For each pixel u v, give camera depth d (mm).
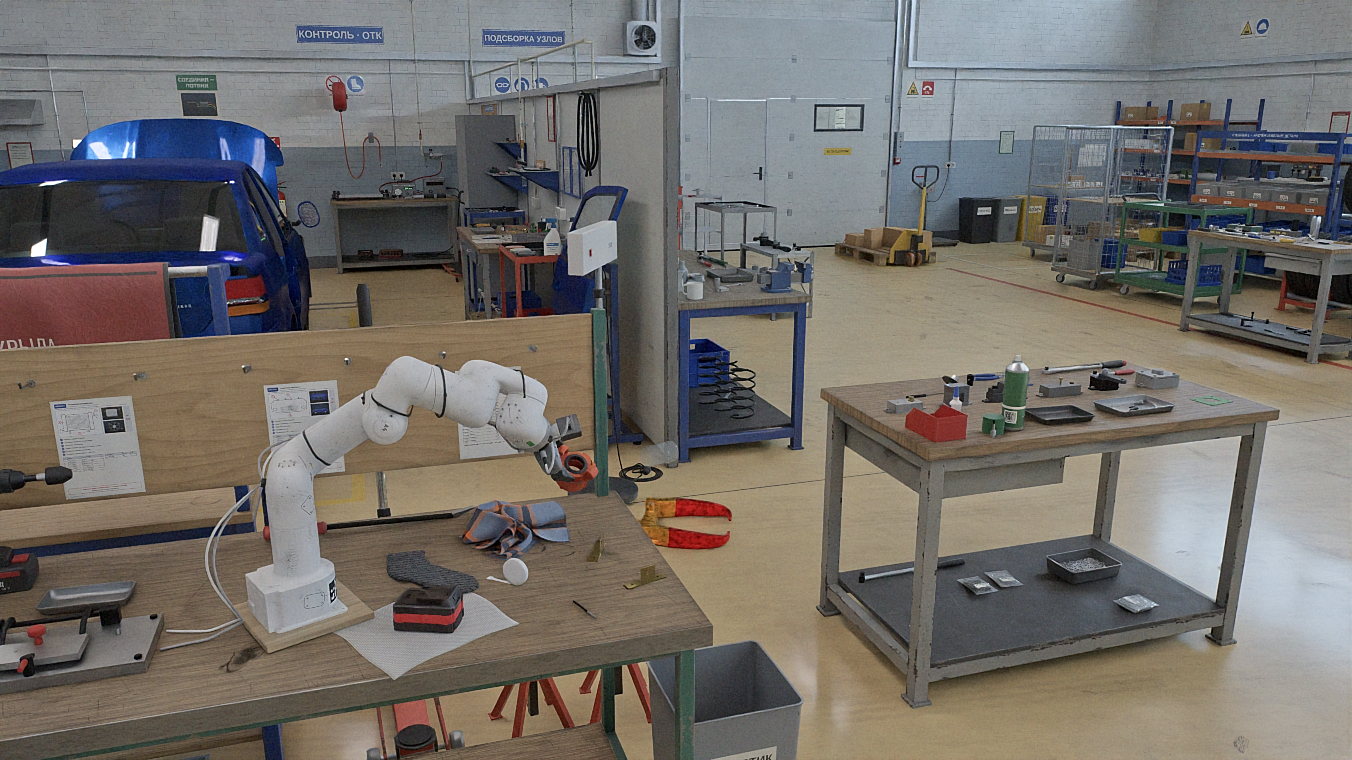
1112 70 14741
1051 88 14501
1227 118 12936
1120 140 10735
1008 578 3543
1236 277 11183
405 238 12245
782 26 12904
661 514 4486
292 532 1729
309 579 1757
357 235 12064
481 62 12006
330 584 1783
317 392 2122
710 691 2553
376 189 12000
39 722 1494
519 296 6075
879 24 13305
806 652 3357
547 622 1787
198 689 1579
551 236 6088
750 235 13491
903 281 10965
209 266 2193
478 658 1668
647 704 2968
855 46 13278
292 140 11583
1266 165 12668
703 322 8789
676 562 4040
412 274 11544
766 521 4449
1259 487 4842
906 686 3076
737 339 8110
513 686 2955
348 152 11800
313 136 11641
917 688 3033
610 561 2032
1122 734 2907
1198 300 9786
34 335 2218
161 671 1631
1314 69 12375
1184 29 14261
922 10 13582
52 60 10669
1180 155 14511
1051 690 3131
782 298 5137
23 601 1870
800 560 4055
